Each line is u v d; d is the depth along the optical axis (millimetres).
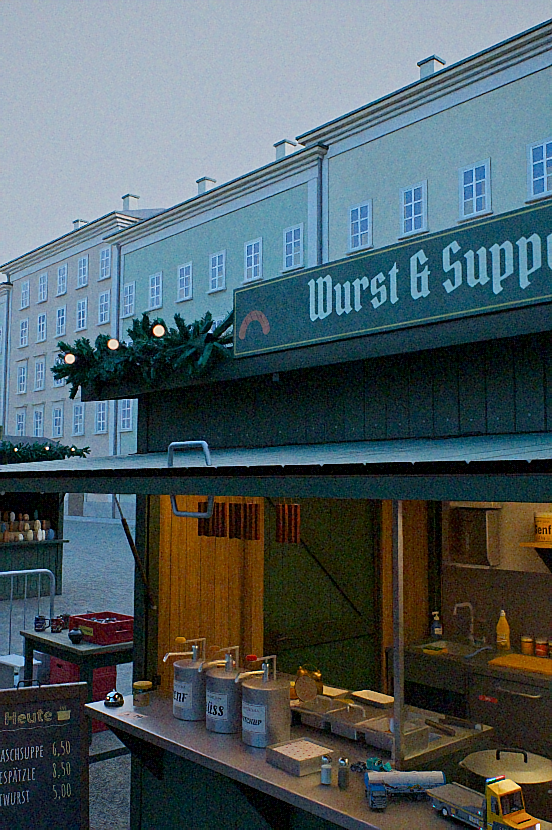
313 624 4398
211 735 2980
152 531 3683
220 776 3158
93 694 5872
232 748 2834
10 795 3505
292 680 3824
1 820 3463
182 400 3509
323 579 4505
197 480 1589
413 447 1775
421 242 2265
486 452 1298
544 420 2214
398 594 2673
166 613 3775
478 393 2379
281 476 1402
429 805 2336
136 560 3584
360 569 4720
